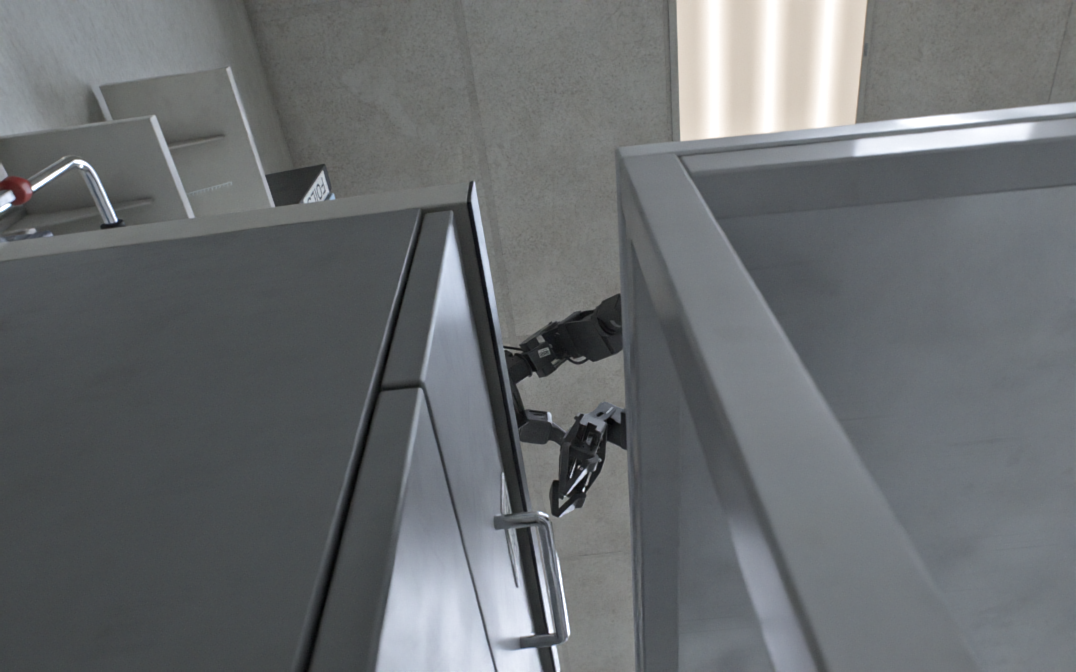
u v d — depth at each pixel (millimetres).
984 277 349
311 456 270
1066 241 340
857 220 332
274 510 248
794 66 2255
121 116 1370
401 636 224
